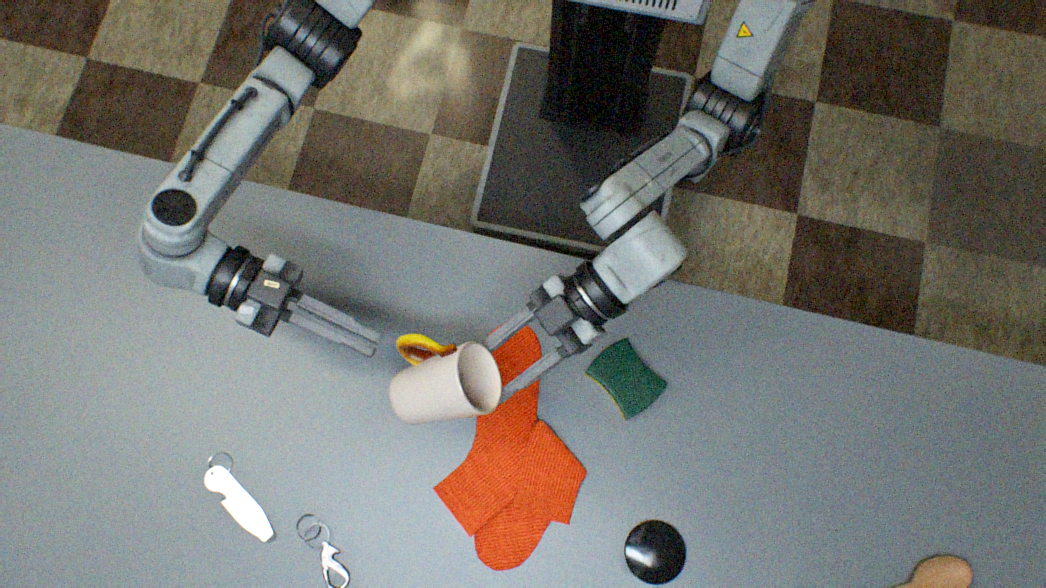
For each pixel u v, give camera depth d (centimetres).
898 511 98.3
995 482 99.0
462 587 96.8
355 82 195.9
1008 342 177.4
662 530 97.0
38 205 110.1
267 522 98.6
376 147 191.4
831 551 97.2
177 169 78.8
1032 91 192.6
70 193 110.4
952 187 186.7
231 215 109.3
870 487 99.0
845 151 189.4
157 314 105.9
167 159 191.4
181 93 195.7
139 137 192.9
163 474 100.7
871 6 199.0
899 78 193.9
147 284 107.0
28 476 100.9
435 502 99.3
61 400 103.2
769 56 90.2
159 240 77.2
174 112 194.5
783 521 98.2
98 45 199.4
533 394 102.1
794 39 197.1
